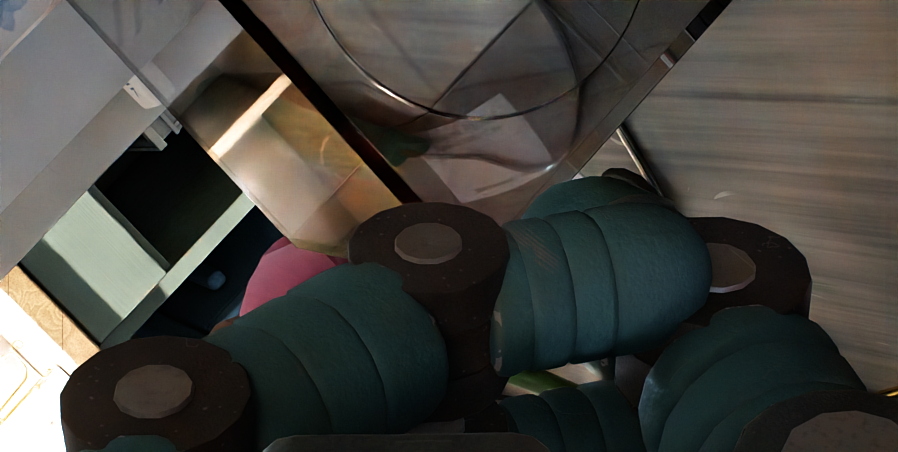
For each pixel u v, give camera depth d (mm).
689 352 197
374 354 184
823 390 187
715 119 384
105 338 2210
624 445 208
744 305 201
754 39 345
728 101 373
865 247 379
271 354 179
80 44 518
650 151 421
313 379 180
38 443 2351
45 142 562
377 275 189
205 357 178
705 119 387
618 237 196
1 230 887
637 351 201
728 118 379
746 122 374
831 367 193
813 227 390
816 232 391
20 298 2148
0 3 854
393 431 188
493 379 198
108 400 173
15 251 891
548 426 208
